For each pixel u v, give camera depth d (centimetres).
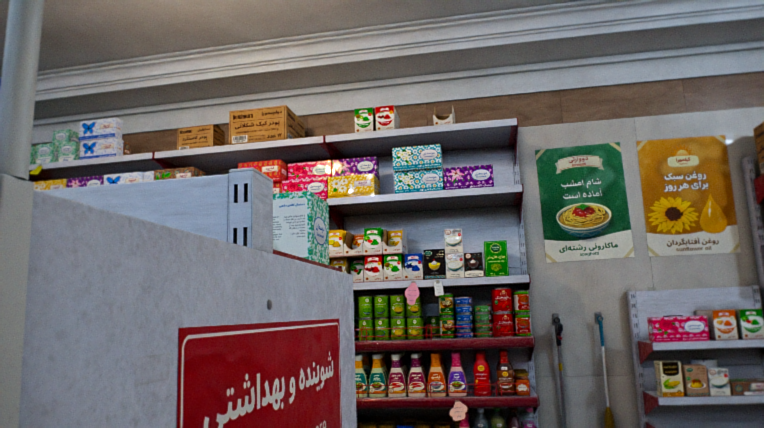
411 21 290.4
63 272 31.6
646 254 290.2
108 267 35.6
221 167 330.4
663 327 257.3
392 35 297.0
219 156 307.8
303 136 326.9
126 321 37.0
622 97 305.6
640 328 279.7
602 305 290.3
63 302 31.5
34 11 28.8
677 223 289.6
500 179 305.1
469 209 305.6
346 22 289.4
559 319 288.2
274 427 61.2
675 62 302.0
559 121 309.9
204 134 311.8
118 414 35.5
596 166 302.0
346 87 332.8
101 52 310.9
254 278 58.7
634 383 281.4
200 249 47.7
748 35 286.1
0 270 26.0
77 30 286.0
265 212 64.6
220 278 51.0
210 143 310.1
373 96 331.7
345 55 304.7
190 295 45.5
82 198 65.6
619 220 295.3
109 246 35.8
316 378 77.5
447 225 306.5
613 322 287.9
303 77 322.4
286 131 297.6
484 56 303.1
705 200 288.8
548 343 292.3
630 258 291.4
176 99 347.5
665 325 257.3
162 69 322.6
